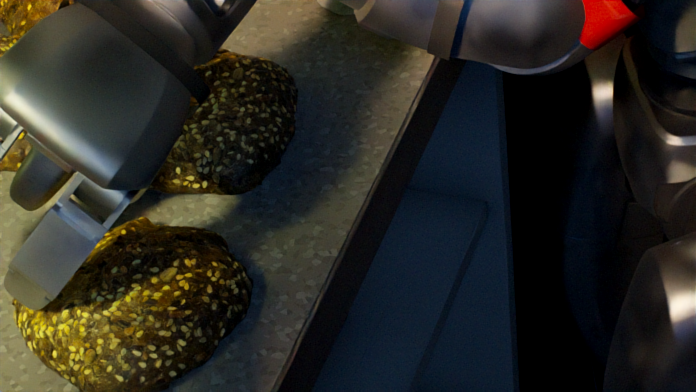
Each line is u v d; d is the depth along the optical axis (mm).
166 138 686
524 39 748
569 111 1225
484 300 1299
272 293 781
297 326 763
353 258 811
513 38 748
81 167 669
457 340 1348
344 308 810
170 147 687
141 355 724
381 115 872
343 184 834
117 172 670
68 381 740
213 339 746
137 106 680
